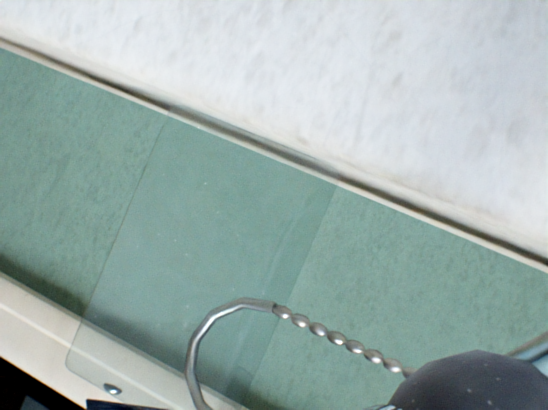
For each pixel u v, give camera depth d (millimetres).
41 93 1092
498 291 865
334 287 926
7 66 1117
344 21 246
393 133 237
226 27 259
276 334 943
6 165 1098
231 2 260
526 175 223
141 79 272
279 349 939
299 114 248
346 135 242
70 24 280
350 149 242
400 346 893
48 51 373
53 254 1056
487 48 231
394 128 237
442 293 885
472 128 230
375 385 898
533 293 852
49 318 1020
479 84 230
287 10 253
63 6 282
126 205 1028
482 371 97
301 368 928
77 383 1003
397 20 241
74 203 1054
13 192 1089
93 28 276
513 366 98
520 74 227
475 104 230
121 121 1044
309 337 929
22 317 1036
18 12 288
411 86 237
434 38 236
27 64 1106
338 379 912
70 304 1039
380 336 902
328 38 247
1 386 1634
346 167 285
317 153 269
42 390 1693
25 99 1100
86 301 1032
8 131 1104
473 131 229
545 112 223
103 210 1038
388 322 901
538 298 850
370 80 241
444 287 885
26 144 1091
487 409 93
